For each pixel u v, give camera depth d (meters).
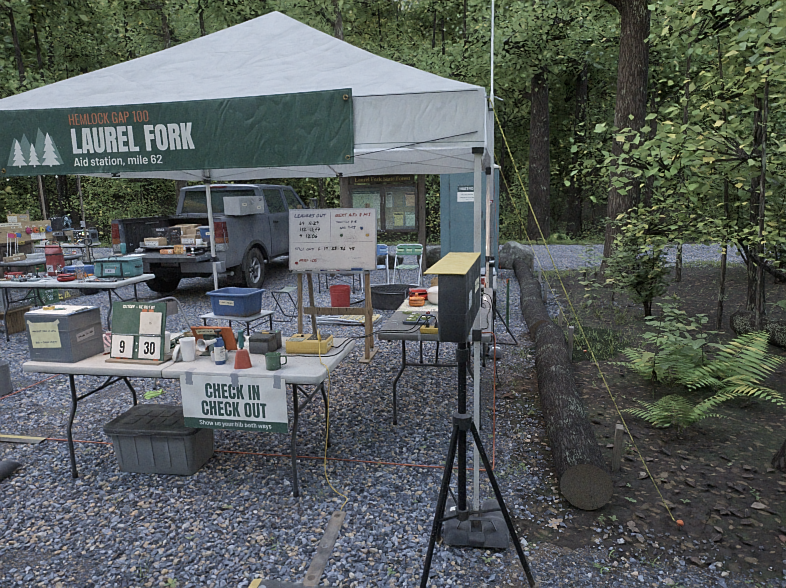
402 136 2.390
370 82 2.606
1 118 2.734
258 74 3.023
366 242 5.411
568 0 10.828
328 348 3.236
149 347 3.107
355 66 2.859
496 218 10.149
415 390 4.636
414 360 5.478
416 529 2.727
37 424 4.123
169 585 2.368
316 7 17.604
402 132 2.388
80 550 2.623
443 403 4.355
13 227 8.911
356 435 3.805
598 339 6.080
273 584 2.343
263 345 3.199
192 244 9.006
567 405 3.516
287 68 3.024
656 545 2.547
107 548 2.629
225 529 2.761
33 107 2.914
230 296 5.387
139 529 2.777
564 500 2.945
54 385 4.994
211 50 3.494
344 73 2.791
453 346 5.955
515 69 18.078
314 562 2.476
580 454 2.897
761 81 4.945
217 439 3.789
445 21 44.675
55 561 2.545
